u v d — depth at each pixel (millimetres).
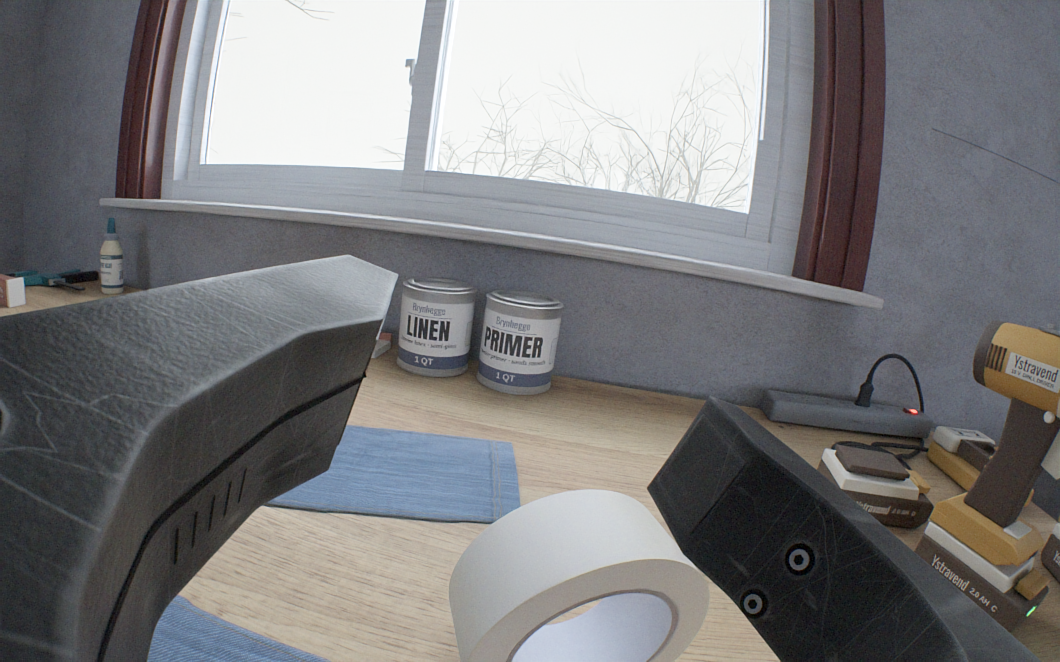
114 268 816
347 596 244
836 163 566
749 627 231
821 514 58
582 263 704
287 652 192
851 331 612
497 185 775
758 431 77
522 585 155
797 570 58
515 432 501
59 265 1048
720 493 73
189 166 973
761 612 60
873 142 535
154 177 925
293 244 821
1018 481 193
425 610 243
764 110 631
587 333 722
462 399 575
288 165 906
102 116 908
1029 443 191
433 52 756
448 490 372
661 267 611
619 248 624
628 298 696
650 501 383
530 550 169
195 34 873
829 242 591
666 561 156
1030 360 194
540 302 621
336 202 844
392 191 813
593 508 185
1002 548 183
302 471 55
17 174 1027
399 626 228
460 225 715
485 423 515
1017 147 458
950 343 561
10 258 1060
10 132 962
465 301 634
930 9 464
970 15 437
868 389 554
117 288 830
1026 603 151
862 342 610
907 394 598
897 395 603
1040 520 275
